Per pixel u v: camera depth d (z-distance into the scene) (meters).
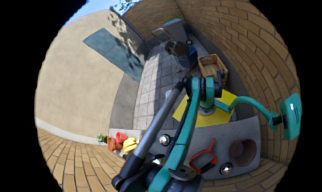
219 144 0.322
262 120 0.268
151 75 1.952
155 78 1.818
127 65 1.692
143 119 1.555
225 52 0.622
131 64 1.831
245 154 0.198
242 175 0.164
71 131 0.437
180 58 1.135
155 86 1.711
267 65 0.121
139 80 2.112
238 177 0.169
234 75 0.639
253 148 0.158
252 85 0.356
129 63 1.759
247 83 0.425
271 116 0.090
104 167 0.309
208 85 0.141
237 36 0.254
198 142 0.381
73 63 0.411
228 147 0.290
